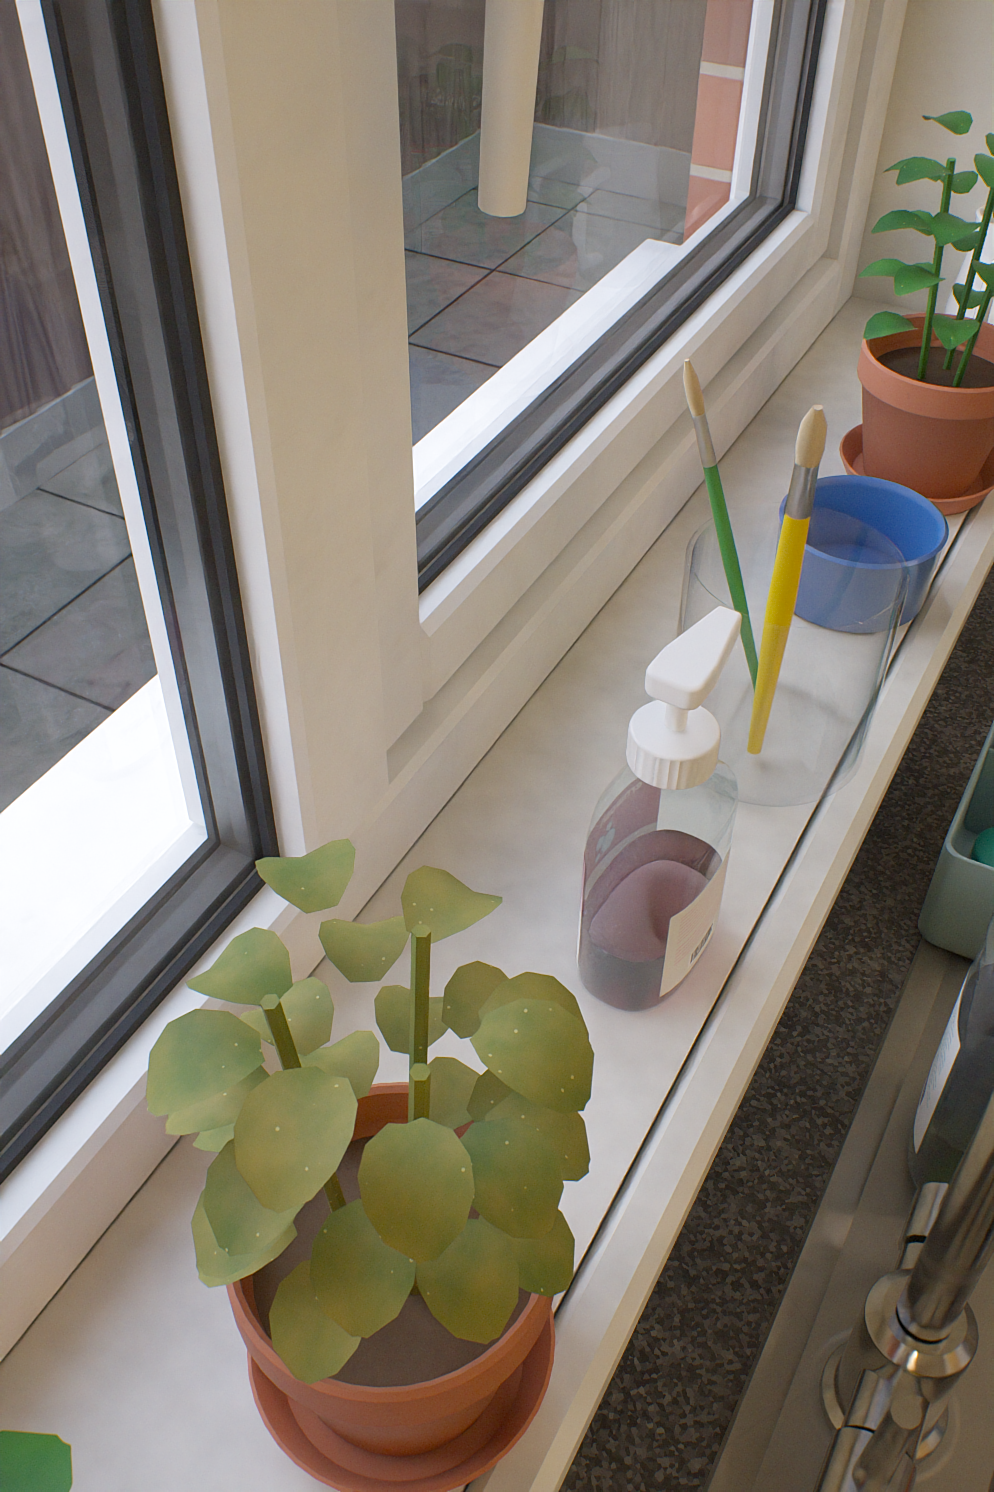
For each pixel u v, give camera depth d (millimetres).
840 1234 646
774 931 601
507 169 412
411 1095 319
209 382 414
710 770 504
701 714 510
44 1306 473
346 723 533
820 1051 724
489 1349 378
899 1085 706
